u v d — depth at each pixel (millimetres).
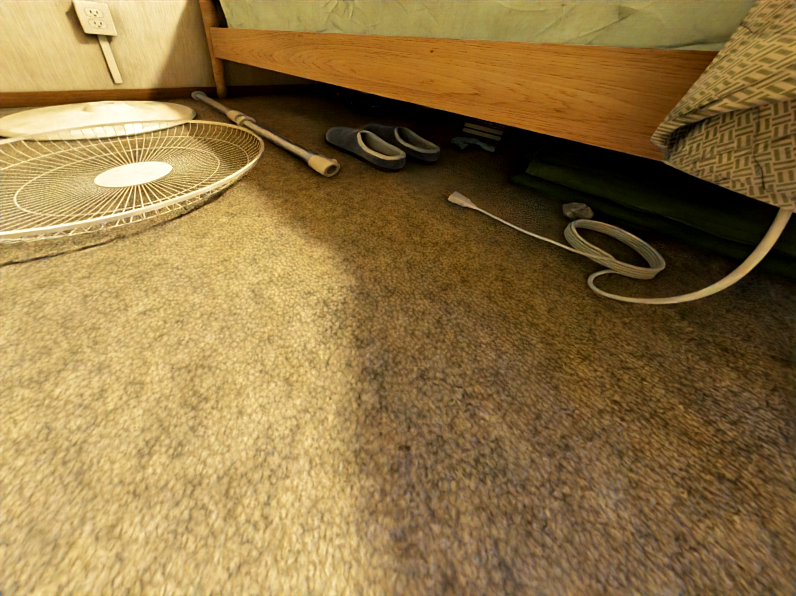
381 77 465
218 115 853
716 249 396
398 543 138
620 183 461
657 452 182
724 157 161
